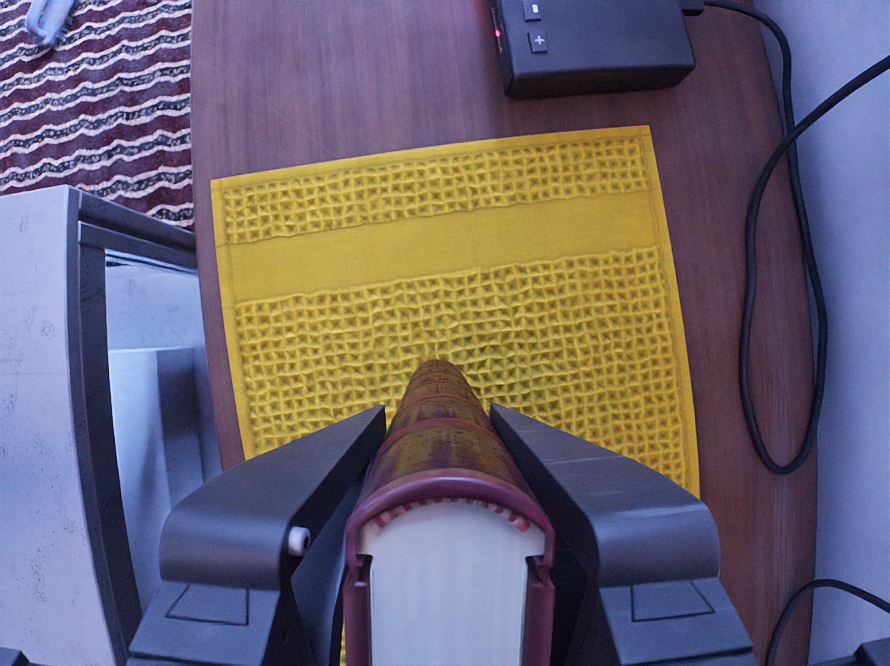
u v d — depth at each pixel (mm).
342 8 307
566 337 310
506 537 70
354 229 305
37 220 303
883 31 237
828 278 326
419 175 306
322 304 305
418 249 307
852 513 313
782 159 317
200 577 65
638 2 276
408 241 306
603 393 311
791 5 307
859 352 302
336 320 306
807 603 321
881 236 271
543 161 309
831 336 329
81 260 326
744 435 317
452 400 139
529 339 309
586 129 312
